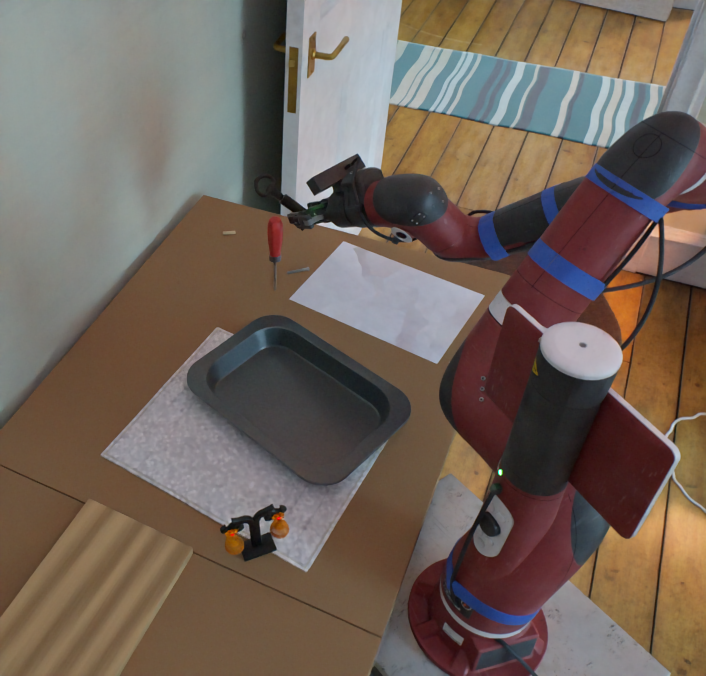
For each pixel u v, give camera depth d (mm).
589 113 3635
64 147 1477
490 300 1689
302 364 1573
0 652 1166
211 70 1937
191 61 1831
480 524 1067
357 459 1354
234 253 1846
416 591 1297
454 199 3209
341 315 1677
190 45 1805
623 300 2736
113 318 1705
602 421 891
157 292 1759
